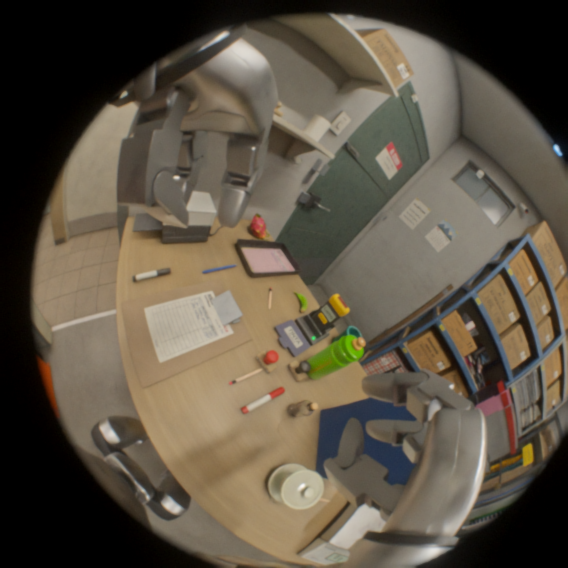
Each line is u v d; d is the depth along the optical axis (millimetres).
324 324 548
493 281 828
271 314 545
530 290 606
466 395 1018
